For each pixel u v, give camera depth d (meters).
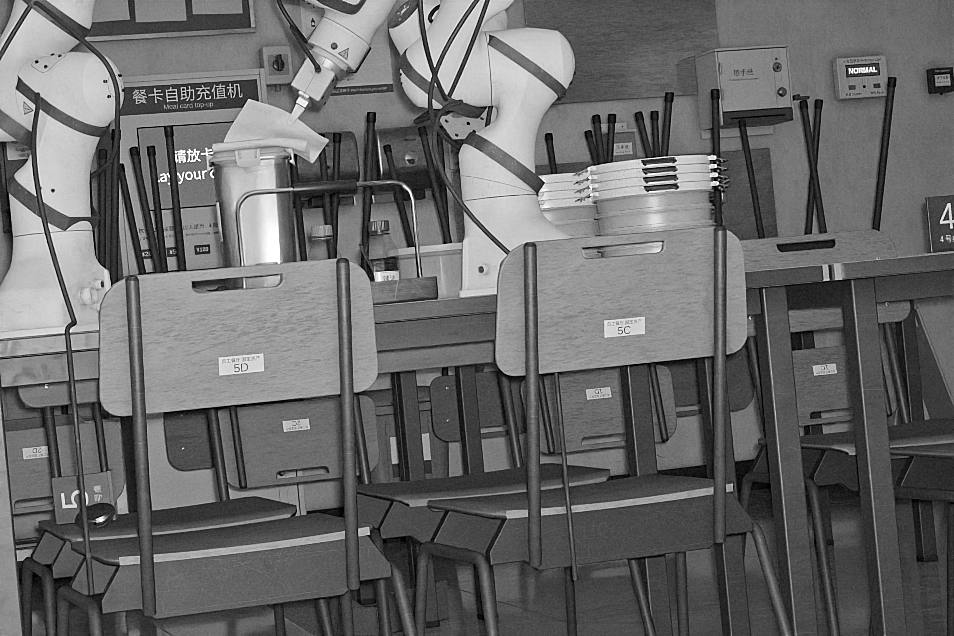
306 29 8.145
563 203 3.904
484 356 4.278
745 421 8.576
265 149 3.757
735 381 6.709
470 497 3.639
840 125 8.713
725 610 4.182
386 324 3.387
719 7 8.587
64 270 3.263
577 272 3.259
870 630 3.839
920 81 8.810
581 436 5.548
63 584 7.474
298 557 3.237
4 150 7.735
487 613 3.286
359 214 8.185
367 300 3.180
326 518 3.470
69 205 3.303
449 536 3.570
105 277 3.336
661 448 8.480
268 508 3.789
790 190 8.649
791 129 8.656
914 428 4.299
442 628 5.575
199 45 8.040
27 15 3.326
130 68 7.971
